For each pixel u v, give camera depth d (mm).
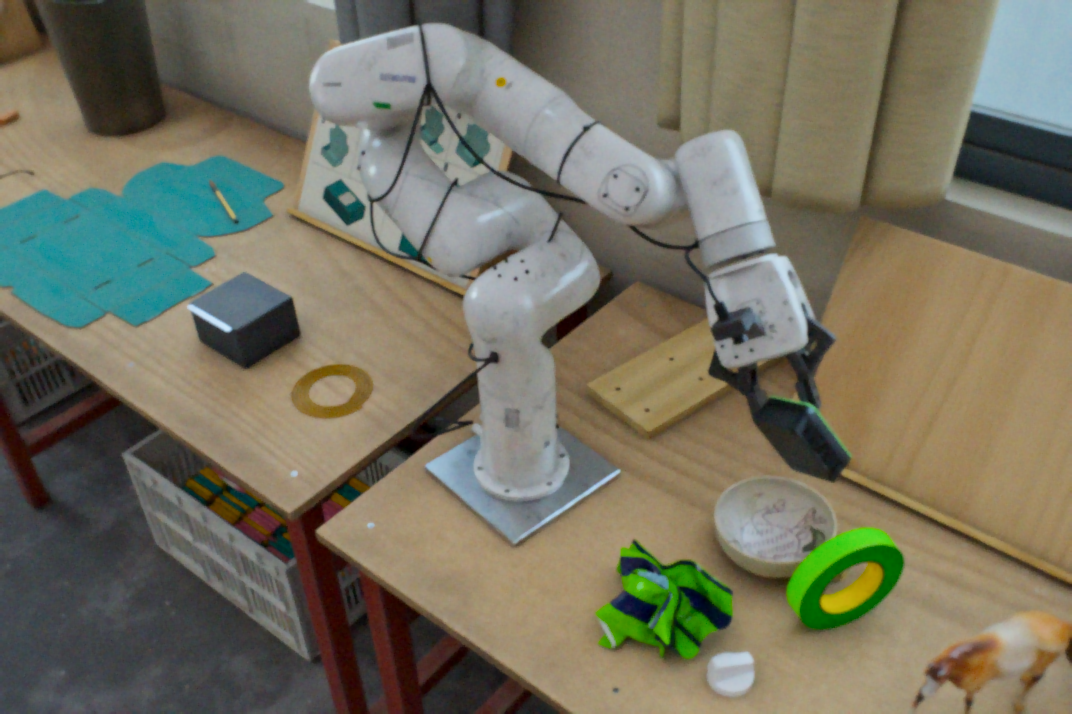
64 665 2134
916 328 1300
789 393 1499
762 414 1086
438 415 2413
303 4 1974
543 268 1198
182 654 2145
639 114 1579
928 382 1297
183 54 2344
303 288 1750
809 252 1504
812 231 1482
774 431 1077
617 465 1397
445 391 1529
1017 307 1231
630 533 1303
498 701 1829
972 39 1101
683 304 1677
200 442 1461
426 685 1876
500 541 1300
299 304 1714
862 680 1128
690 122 1311
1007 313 1238
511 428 1279
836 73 1124
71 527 2433
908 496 1321
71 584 2300
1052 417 1218
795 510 1285
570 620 1203
